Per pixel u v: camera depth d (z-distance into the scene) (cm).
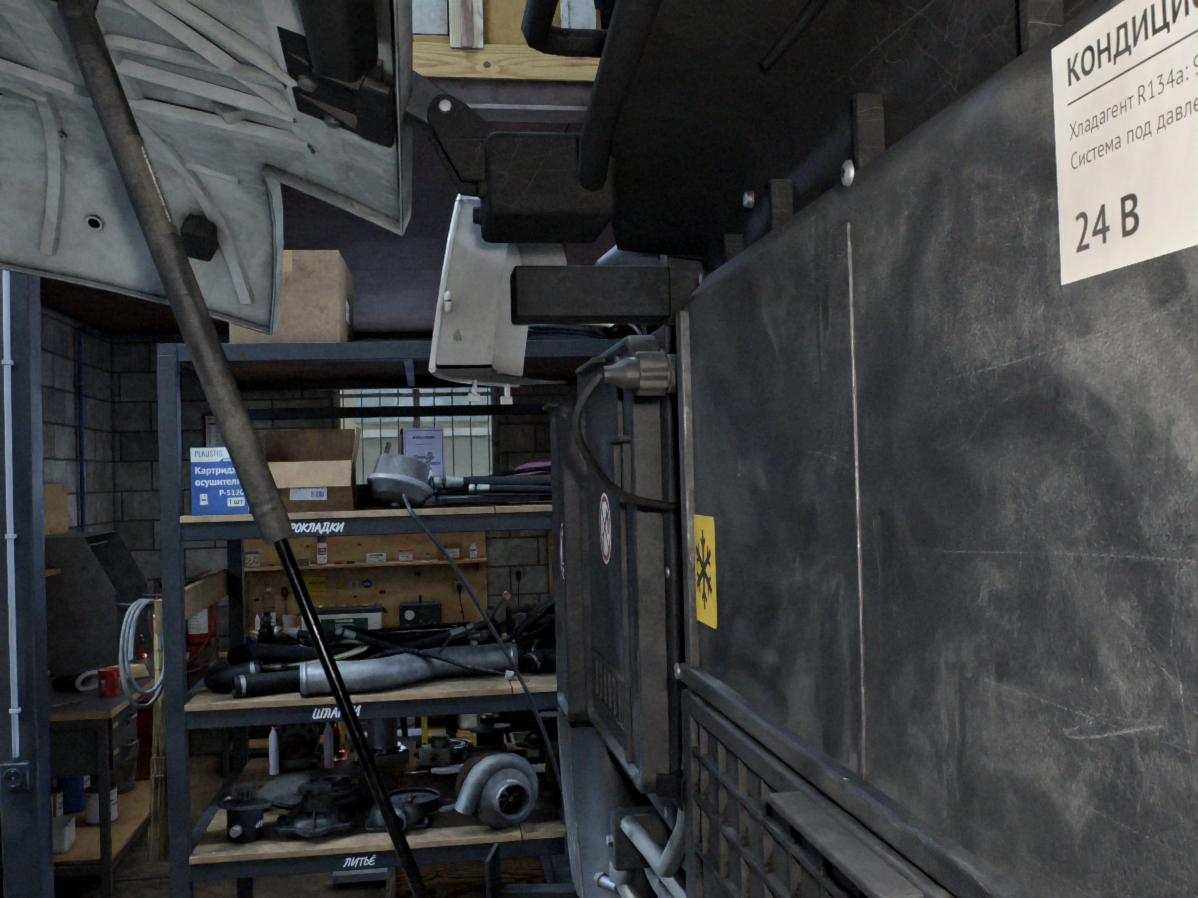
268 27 80.1
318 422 766.7
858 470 41.6
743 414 56.4
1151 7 24.1
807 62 63.5
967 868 32.3
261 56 86.1
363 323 725.1
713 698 60.5
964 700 33.7
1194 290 23.2
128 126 74.3
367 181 110.4
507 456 786.9
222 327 724.0
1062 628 28.4
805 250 46.7
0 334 287.6
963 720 33.8
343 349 306.2
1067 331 27.9
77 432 669.0
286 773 380.9
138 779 614.7
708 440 63.4
